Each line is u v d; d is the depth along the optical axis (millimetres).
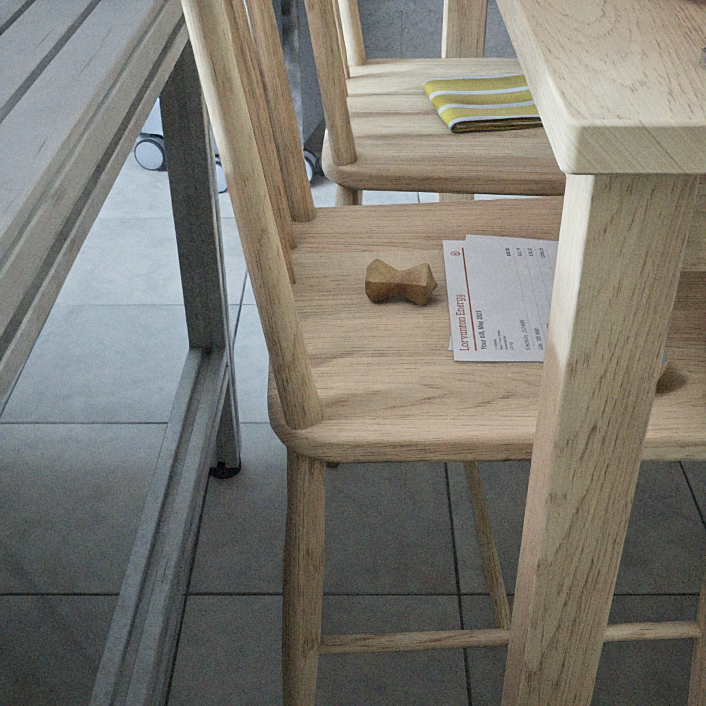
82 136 625
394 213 1064
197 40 589
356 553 1282
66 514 1343
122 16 791
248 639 1171
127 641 896
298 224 1044
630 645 1161
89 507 1353
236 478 1399
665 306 586
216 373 1222
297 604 877
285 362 731
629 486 667
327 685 1118
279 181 963
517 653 797
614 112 510
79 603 1216
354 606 1210
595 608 737
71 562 1272
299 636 897
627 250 564
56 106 634
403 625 1187
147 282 1838
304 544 841
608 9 657
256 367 1617
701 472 1406
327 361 842
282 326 713
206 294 1237
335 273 961
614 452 650
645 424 637
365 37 2446
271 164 952
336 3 1344
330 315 900
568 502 676
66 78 675
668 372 827
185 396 1185
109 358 1639
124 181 2190
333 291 934
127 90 723
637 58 577
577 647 762
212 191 1154
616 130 502
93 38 746
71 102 639
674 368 832
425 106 1314
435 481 1393
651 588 1232
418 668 1136
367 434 765
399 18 2422
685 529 1315
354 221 1049
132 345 1670
